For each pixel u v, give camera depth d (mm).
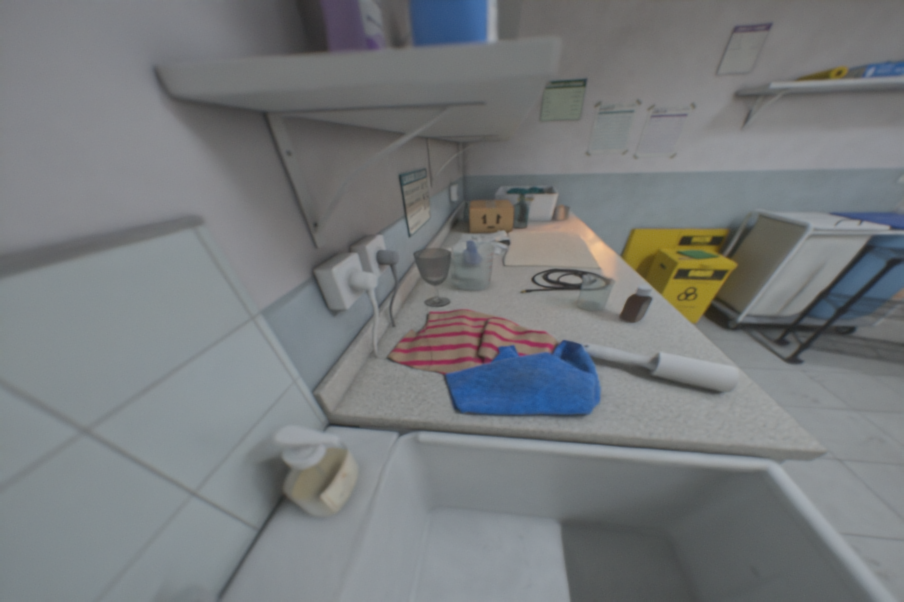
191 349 247
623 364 540
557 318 690
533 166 1880
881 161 1673
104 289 190
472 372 505
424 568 512
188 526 253
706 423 421
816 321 1849
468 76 197
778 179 1783
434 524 572
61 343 172
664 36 1442
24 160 159
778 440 395
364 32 342
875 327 1981
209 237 257
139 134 209
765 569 377
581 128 1722
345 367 487
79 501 184
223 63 206
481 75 196
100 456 193
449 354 568
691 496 464
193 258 245
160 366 225
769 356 1741
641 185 1885
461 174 1881
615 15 1414
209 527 273
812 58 1437
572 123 1711
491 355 551
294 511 355
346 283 442
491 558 523
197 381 254
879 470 1127
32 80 160
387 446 430
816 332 1538
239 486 303
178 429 240
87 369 184
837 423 1319
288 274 366
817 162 1708
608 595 476
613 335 623
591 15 1423
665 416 434
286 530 337
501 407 441
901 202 1793
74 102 177
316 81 207
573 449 415
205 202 258
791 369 1638
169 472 235
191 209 247
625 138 1730
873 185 1751
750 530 402
